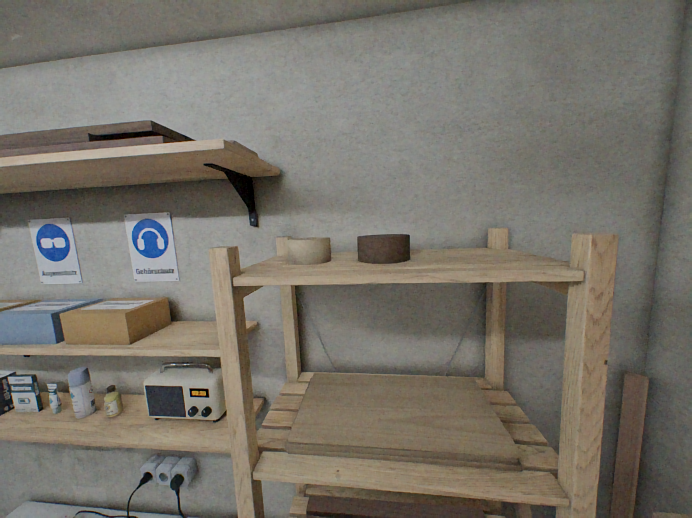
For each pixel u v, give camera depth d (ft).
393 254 1.805
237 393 1.657
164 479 3.205
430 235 2.561
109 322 2.417
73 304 2.768
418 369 2.771
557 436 2.695
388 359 2.796
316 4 2.197
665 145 2.232
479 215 2.481
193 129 2.693
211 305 2.957
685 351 2.170
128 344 2.427
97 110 2.787
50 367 3.345
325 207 2.645
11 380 2.928
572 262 1.414
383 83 2.418
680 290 2.188
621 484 2.468
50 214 3.033
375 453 1.793
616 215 2.348
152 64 2.649
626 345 2.493
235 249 1.617
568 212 2.389
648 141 2.242
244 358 1.689
